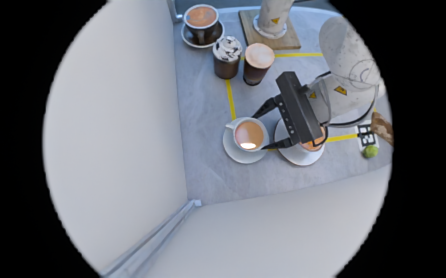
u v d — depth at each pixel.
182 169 0.415
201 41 0.464
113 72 0.151
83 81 0.107
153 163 0.231
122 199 0.141
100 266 0.091
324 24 0.207
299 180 0.433
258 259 0.127
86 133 0.107
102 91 0.131
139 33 0.227
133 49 0.203
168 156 0.310
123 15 0.174
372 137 0.456
